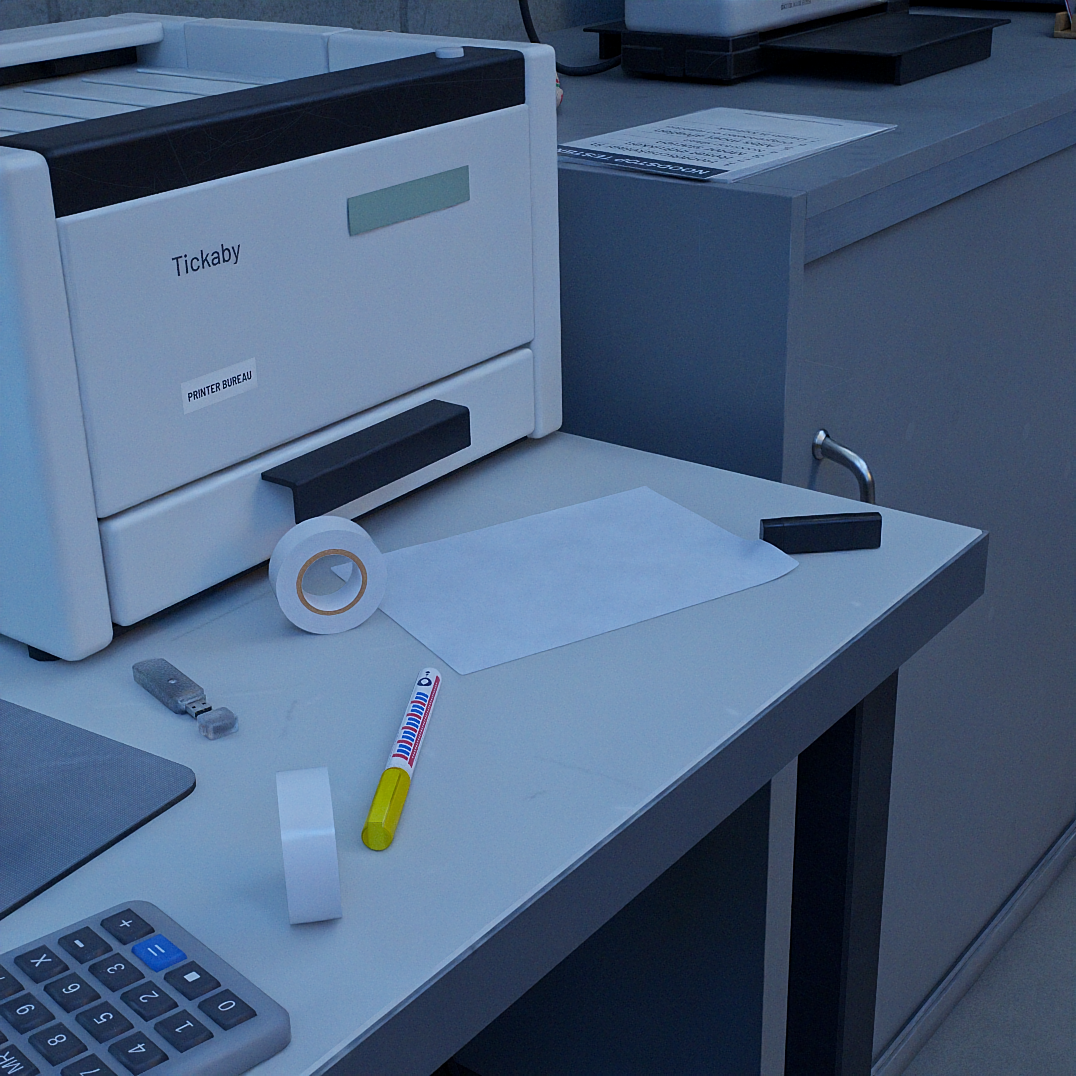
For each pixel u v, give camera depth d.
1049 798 1.779
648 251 1.100
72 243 0.757
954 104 1.300
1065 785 1.816
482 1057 1.493
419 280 0.953
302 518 0.878
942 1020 1.686
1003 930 1.715
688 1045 1.329
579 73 1.472
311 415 0.907
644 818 0.708
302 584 0.915
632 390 1.146
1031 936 1.812
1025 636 1.596
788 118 1.244
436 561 0.937
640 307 1.119
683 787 0.730
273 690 0.807
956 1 1.905
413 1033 0.605
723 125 1.225
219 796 0.722
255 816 0.707
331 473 0.888
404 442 0.930
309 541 0.837
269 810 0.711
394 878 0.665
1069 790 1.832
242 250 0.840
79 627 0.811
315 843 0.611
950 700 1.472
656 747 0.750
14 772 0.737
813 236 1.064
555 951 0.673
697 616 0.868
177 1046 0.555
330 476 0.888
